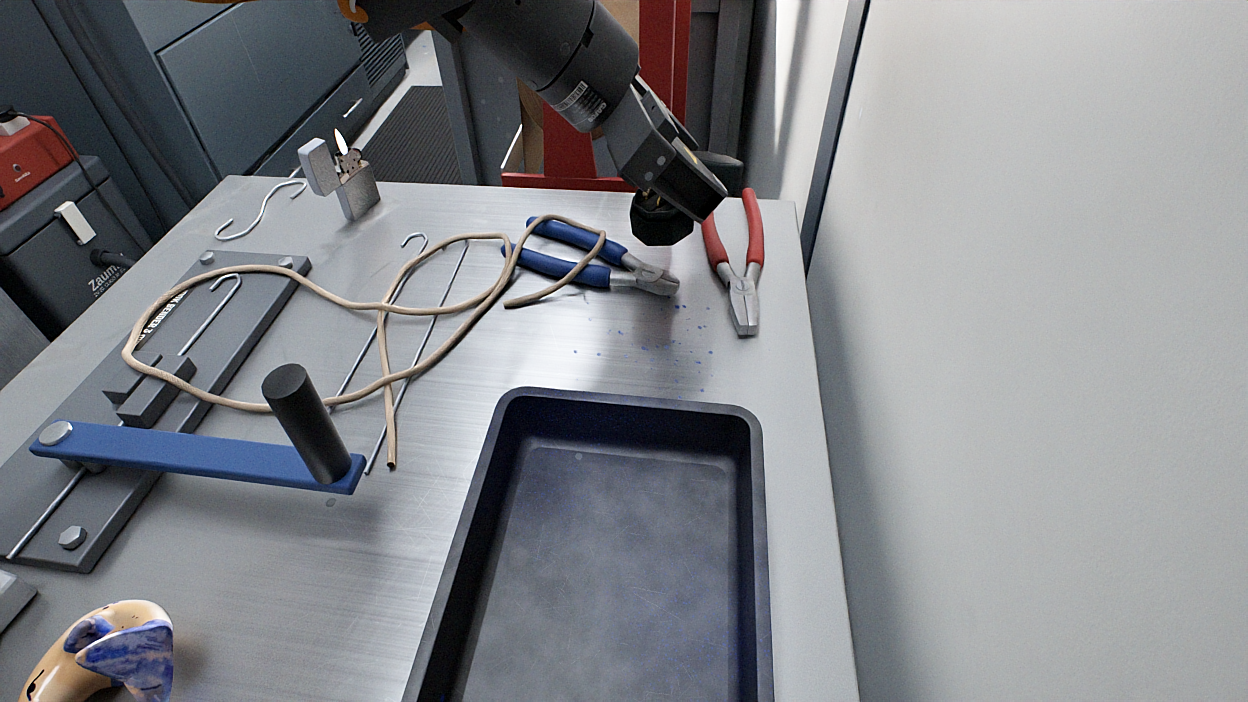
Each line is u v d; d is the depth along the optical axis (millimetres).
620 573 313
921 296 296
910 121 327
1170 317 144
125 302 481
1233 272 128
